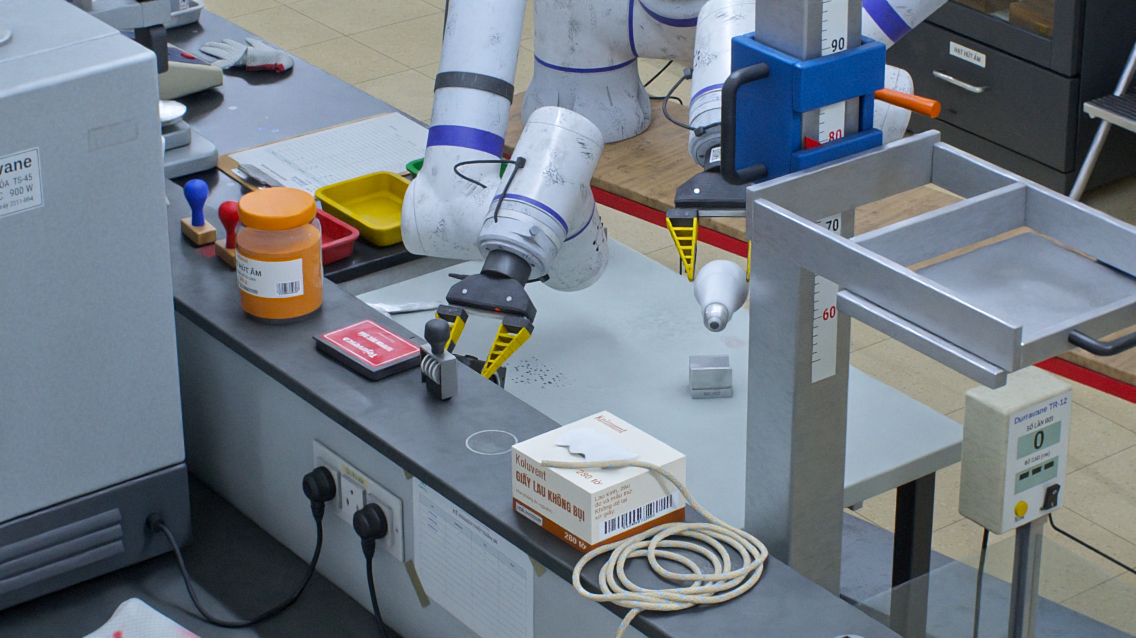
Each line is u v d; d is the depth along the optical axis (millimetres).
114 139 2869
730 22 3171
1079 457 5008
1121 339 2578
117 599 3048
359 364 2956
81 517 3004
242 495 3215
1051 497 3203
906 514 3449
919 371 5322
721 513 3255
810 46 2830
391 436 2837
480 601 2828
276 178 4107
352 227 3866
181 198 3392
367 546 2937
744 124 2909
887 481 3353
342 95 4419
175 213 3351
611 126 4226
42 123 2810
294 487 3101
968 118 6143
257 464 3162
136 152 2891
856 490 3324
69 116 2826
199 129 4294
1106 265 2797
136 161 2895
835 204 2886
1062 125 5907
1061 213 2814
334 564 3071
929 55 6192
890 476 3353
